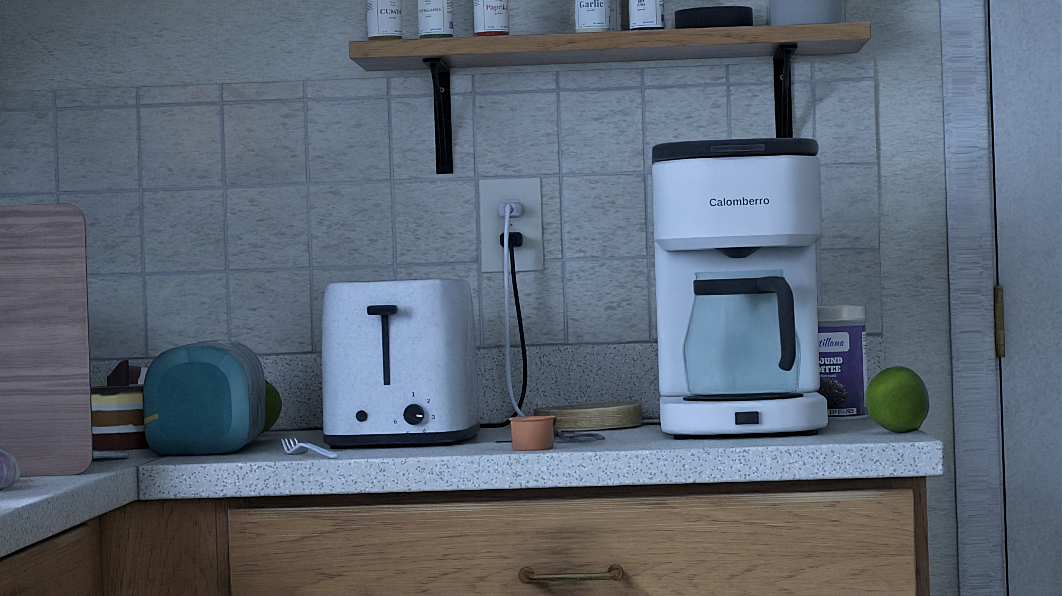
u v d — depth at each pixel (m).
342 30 3.396
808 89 3.363
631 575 2.778
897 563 2.765
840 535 2.768
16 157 3.408
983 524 3.355
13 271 2.651
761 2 3.372
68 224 2.653
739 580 2.773
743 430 2.874
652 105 3.371
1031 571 3.362
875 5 3.366
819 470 2.736
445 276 3.385
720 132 3.368
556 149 3.377
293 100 3.394
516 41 3.184
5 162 3.409
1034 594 3.362
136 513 2.821
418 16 3.257
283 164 3.393
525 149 3.379
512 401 3.286
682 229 2.888
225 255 3.398
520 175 3.381
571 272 3.378
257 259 3.396
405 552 2.788
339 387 2.933
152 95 3.400
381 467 2.756
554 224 3.378
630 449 2.763
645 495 2.790
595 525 2.779
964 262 3.351
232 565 2.797
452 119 3.383
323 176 3.391
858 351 3.209
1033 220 3.359
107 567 2.823
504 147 3.380
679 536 2.775
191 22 3.405
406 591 2.789
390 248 3.388
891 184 3.367
